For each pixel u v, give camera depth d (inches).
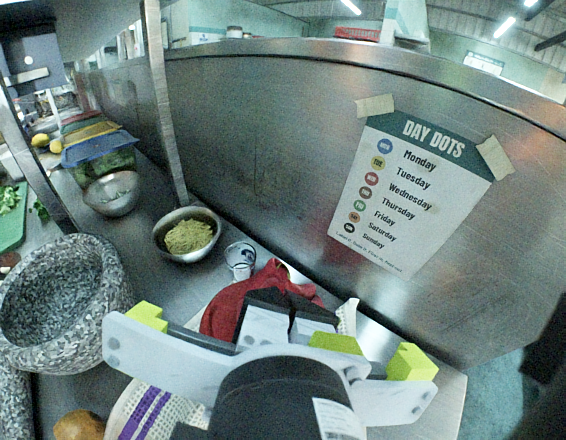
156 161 23.35
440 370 7.91
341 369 2.56
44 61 6.65
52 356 3.74
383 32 51.35
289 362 2.36
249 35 125.37
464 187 5.29
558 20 52.40
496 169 4.38
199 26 103.79
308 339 3.41
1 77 4.10
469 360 7.50
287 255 13.70
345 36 62.42
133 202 15.36
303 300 5.10
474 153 4.68
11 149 5.47
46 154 24.33
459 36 106.53
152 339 2.42
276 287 6.05
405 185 6.64
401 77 5.09
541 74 78.82
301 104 7.78
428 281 7.61
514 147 3.83
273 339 3.22
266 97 8.67
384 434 5.86
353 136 7.10
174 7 99.58
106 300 5.72
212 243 11.67
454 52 115.50
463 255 6.14
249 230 15.43
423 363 3.02
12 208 12.88
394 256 8.26
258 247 14.29
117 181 16.67
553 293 3.99
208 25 107.71
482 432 19.59
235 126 10.92
